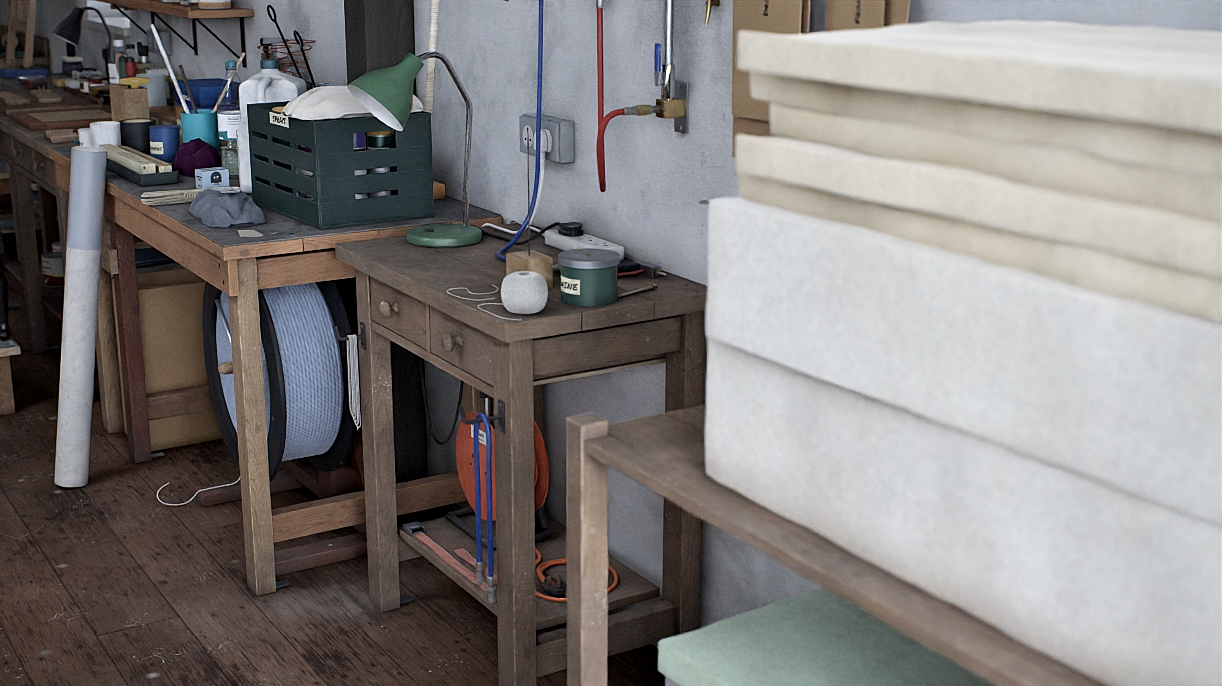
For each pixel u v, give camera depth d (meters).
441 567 3.271
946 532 1.577
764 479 1.835
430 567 3.724
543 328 2.714
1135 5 2.013
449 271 3.061
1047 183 1.418
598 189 3.255
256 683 3.158
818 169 1.650
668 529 3.096
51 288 5.650
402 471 4.215
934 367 1.534
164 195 3.742
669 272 3.065
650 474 1.952
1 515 4.033
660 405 3.165
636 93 3.075
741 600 3.010
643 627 3.078
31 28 6.908
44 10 7.577
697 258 2.972
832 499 1.729
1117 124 1.336
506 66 3.530
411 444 4.210
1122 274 1.344
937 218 1.534
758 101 2.655
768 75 1.767
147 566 3.722
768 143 1.715
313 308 3.697
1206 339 1.264
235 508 4.088
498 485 2.853
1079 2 2.091
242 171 3.886
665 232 3.056
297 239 3.378
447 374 4.057
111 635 3.366
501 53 3.542
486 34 3.593
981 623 1.544
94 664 3.235
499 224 3.646
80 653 3.282
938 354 1.525
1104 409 1.367
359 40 3.894
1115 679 1.408
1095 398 1.373
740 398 1.854
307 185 3.473
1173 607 1.337
